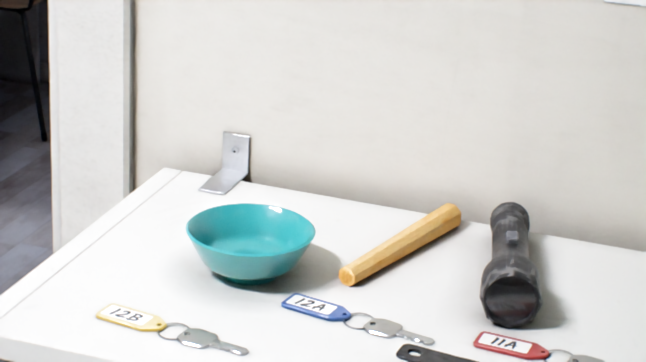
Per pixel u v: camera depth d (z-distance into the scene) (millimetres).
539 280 1021
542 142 1161
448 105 1176
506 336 993
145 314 995
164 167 1282
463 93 1169
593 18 1114
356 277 1055
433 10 1153
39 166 4729
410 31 1166
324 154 1227
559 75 1138
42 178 4635
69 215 1317
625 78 1122
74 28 1250
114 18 1234
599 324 1023
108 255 1087
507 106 1161
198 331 978
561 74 1137
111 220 1148
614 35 1114
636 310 1047
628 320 1032
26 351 960
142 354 949
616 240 1169
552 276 1094
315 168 1234
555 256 1128
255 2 1201
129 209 1170
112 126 1271
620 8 1105
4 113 5186
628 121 1133
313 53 1199
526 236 1100
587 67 1129
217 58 1229
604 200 1161
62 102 1279
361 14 1174
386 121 1199
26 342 957
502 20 1138
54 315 993
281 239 1091
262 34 1208
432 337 992
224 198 1202
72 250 1092
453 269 1096
